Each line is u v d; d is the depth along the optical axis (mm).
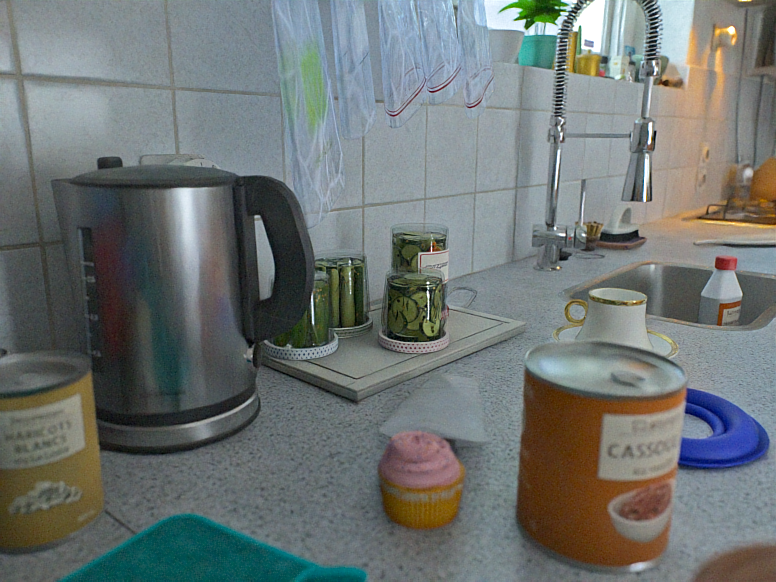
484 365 751
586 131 1517
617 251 1479
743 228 1841
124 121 674
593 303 749
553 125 1211
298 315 576
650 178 1126
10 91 592
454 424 546
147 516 456
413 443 445
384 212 1012
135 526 445
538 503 416
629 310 729
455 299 1046
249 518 453
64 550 420
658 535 405
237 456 539
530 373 414
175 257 511
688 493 491
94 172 521
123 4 656
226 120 767
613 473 385
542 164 1380
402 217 1048
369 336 807
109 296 514
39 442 405
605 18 1976
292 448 552
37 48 603
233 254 550
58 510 420
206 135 749
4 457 401
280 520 451
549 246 1256
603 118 1577
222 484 496
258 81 793
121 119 672
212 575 392
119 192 494
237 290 559
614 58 1688
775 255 1440
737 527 450
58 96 623
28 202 617
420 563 408
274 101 816
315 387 683
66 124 632
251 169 805
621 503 389
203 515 457
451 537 434
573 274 1237
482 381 703
